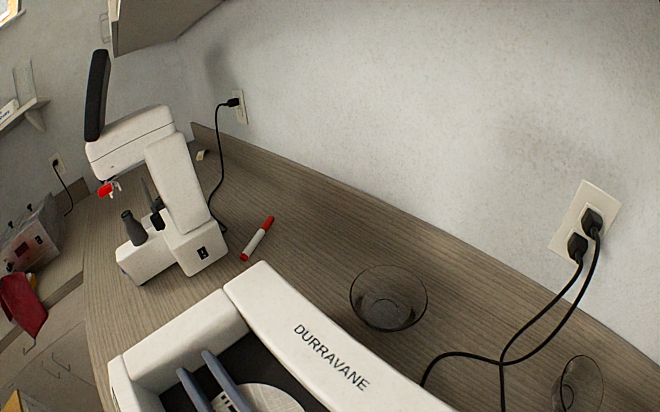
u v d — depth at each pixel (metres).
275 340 0.217
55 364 0.386
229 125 0.786
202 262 0.450
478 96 0.240
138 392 0.164
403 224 0.419
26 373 0.255
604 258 0.175
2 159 0.337
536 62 0.161
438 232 0.378
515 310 0.308
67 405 0.410
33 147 0.481
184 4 0.372
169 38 0.735
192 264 0.433
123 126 0.265
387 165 0.407
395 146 0.375
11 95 0.269
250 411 0.171
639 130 0.087
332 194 0.526
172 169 0.349
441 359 0.306
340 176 0.509
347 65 0.353
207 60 0.682
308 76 0.424
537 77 0.170
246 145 0.715
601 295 0.186
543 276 0.267
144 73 0.786
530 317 0.288
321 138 0.492
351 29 0.307
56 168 0.619
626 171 0.121
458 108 0.268
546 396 0.207
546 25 0.125
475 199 0.314
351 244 0.508
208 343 0.234
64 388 0.410
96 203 0.729
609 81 0.098
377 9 0.259
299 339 0.218
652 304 0.099
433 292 0.403
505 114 0.225
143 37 0.531
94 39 0.504
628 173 0.119
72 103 0.574
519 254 0.290
